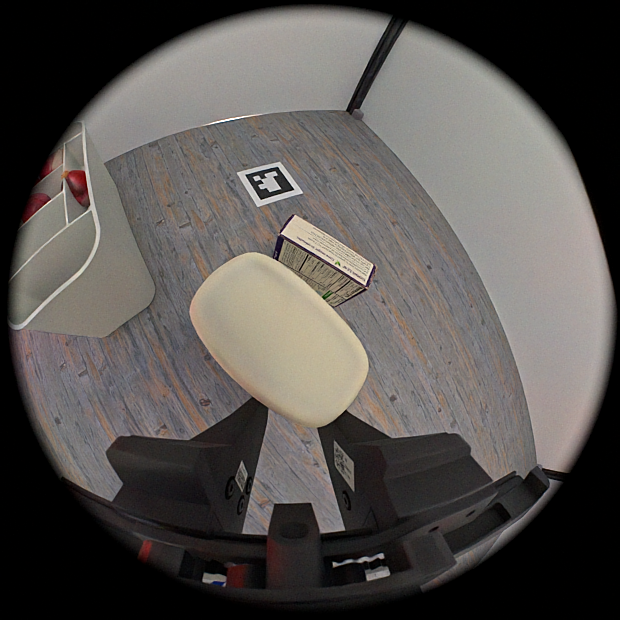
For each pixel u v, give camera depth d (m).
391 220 0.291
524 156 0.170
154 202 0.197
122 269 0.117
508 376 0.310
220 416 0.174
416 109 0.256
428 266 0.293
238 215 0.223
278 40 0.155
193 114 0.212
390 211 0.296
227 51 0.145
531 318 0.270
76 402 0.128
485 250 0.303
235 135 0.251
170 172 0.210
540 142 0.139
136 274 0.139
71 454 0.110
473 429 0.256
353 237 0.261
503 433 0.279
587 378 0.184
